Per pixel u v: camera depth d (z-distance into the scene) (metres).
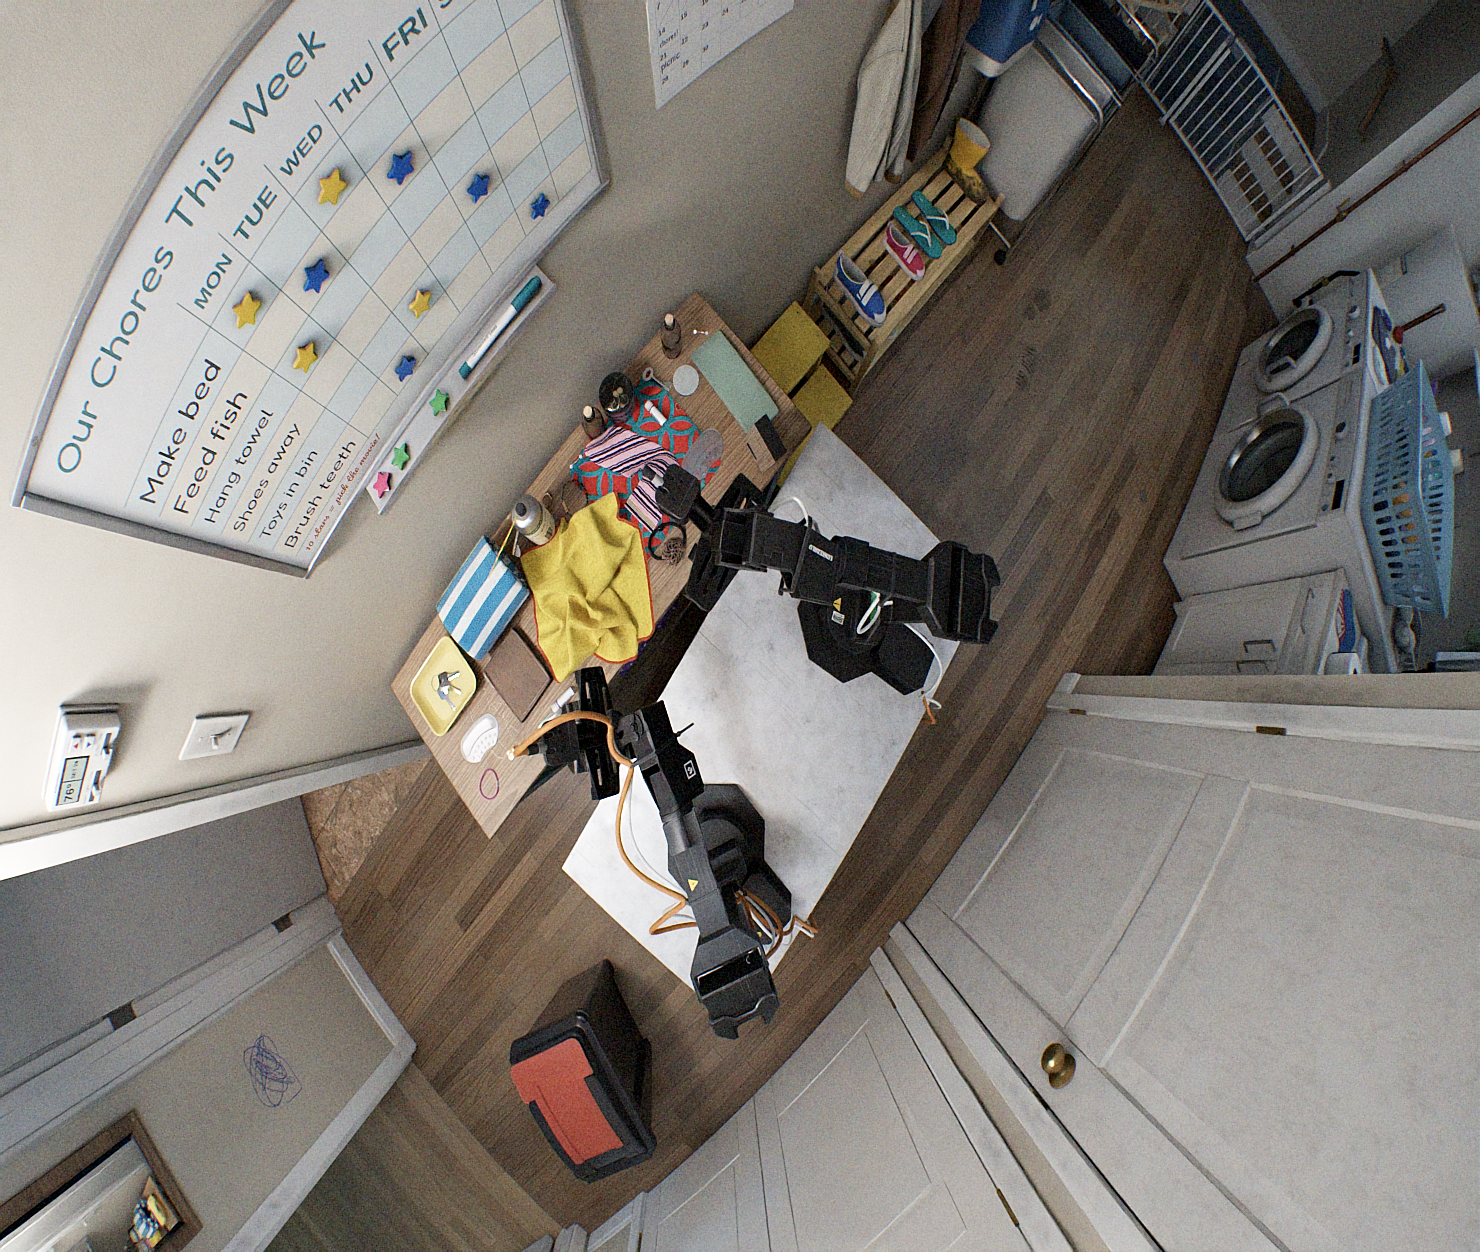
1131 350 1.817
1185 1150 0.487
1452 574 0.639
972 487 1.798
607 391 0.945
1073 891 1.137
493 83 0.383
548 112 0.460
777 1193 1.252
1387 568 0.746
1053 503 1.797
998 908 1.366
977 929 1.393
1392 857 0.353
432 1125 1.733
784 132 0.857
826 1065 1.536
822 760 1.119
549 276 0.678
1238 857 0.713
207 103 0.182
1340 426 0.903
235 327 0.320
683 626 1.787
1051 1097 0.809
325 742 0.919
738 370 1.007
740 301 1.294
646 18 0.459
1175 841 0.906
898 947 1.651
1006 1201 0.718
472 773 0.998
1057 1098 0.795
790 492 1.135
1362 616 0.870
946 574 0.676
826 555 0.629
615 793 0.783
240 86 0.198
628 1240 1.546
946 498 1.797
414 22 0.278
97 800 0.367
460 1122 1.734
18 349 0.135
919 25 0.713
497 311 0.619
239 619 0.532
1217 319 1.826
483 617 0.918
